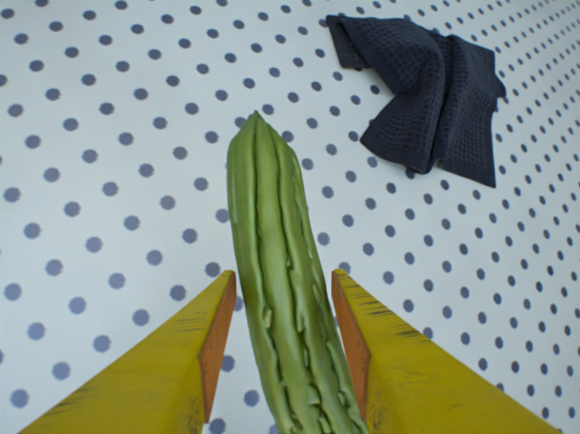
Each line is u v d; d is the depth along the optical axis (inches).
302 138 12.49
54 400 8.04
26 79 10.03
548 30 20.81
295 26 13.94
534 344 13.18
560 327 13.89
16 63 10.06
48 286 8.74
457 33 17.31
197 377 3.70
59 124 9.99
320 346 5.70
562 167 16.98
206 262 10.23
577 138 18.25
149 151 10.64
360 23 14.03
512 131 16.42
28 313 8.41
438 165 13.76
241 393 9.48
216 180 11.05
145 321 9.26
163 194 10.40
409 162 12.78
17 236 8.82
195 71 11.93
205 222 10.56
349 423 5.45
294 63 13.36
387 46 13.69
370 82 14.31
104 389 3.15
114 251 9.52
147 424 2.74
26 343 8.20
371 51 13.76
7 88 9.77
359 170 12.86
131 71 11.19
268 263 5.98
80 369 8.43
